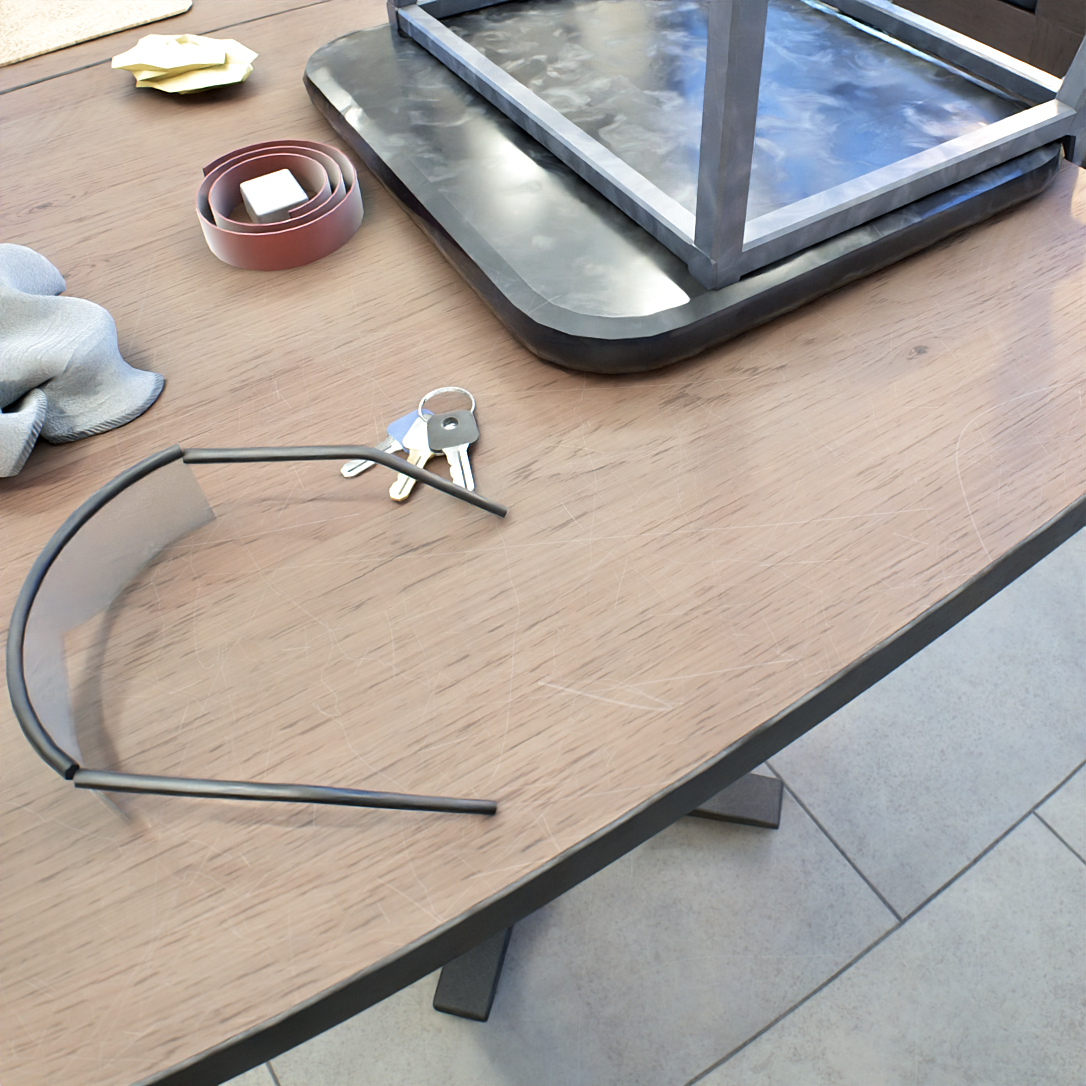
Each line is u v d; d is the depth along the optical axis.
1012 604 1.232
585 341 0.449
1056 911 0.922
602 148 0.543
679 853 0.986
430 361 0.476
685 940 0.913
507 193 0.541
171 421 0.442
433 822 0.299
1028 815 1.008
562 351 0.453
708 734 0.325
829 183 0.549
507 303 0.471
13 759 0.305
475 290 0.502
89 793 0.298
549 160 0.569
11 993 0.240
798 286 0.487
